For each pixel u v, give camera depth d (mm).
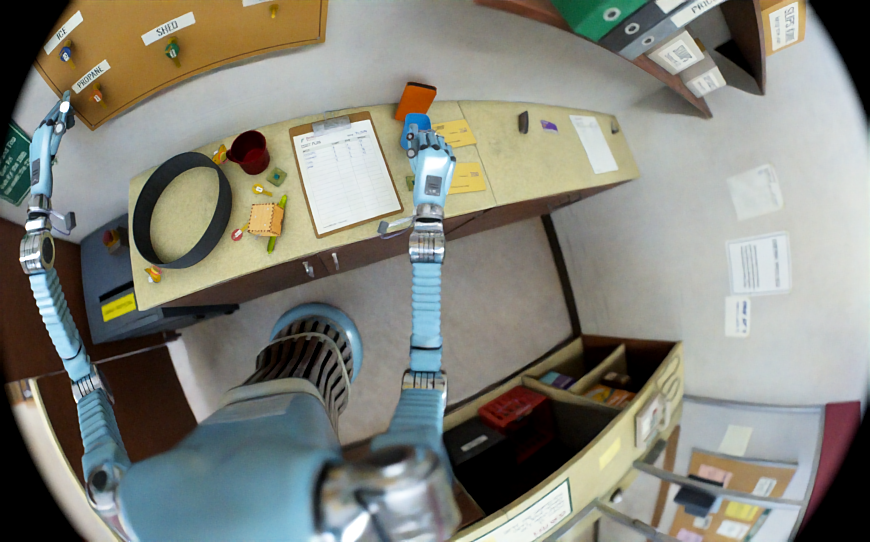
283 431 242
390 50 492
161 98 288
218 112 437
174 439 669
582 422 1155
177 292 450
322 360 650
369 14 369
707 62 367
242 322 1217
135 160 370
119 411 410
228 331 1179
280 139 581
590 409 1088
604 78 778
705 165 810
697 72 414
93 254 412
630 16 192
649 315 1318
